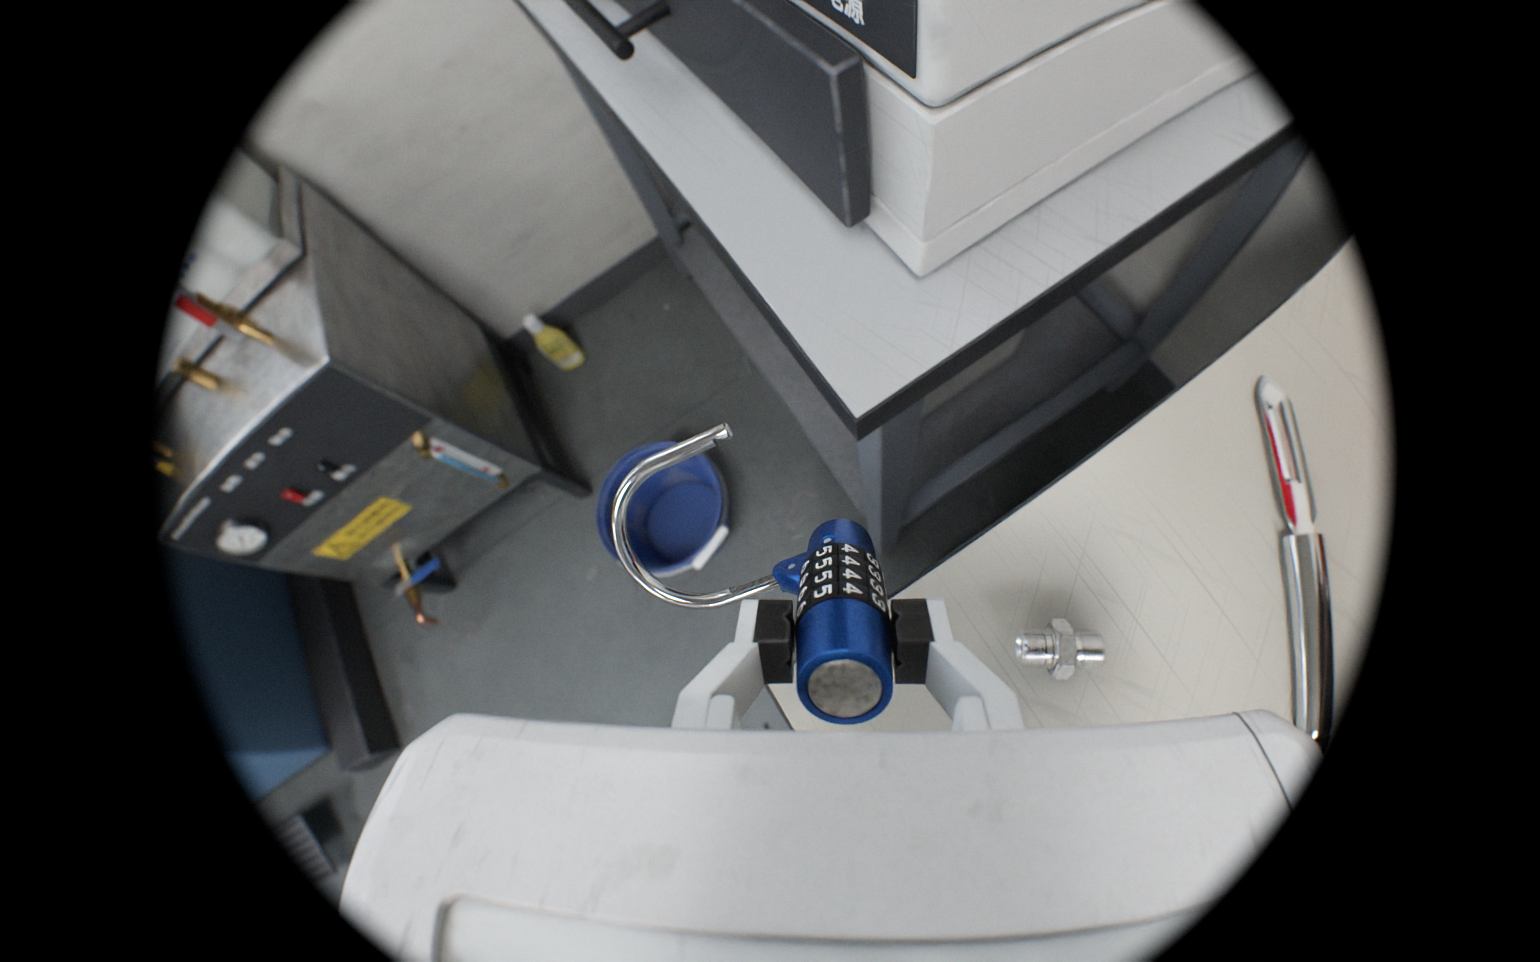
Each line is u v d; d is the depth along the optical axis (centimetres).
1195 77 25.8
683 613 108.0
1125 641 22.8
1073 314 98.2
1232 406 24.7
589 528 117.5
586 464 122.3
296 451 64.8
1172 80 24.7
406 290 88.8
